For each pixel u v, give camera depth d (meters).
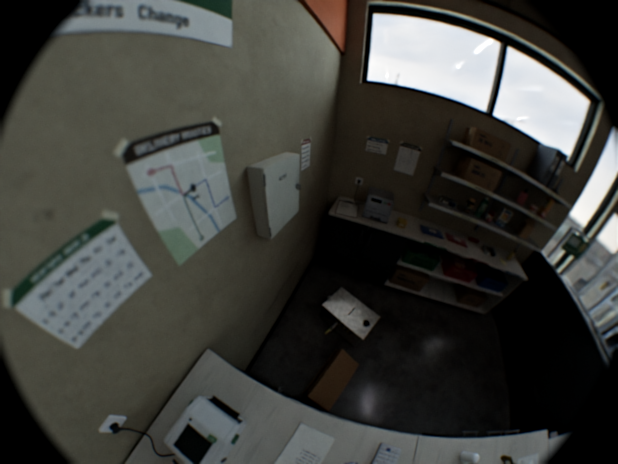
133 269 0.301
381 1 0.542
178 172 0.363
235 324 0.858
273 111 0.623
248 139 0.565
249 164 0.625
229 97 0.404
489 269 1.453
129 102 0.176
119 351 0.254
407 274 1.748
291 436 0.382
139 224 0.300
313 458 0.312
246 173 0.628
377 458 0.290
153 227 0.340
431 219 1.610
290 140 0.842
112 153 0.191
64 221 0.132
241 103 0.457
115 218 0.237
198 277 0.539
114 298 0.253
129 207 0.265
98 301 0.211
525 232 0.929
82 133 0.120
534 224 0.862
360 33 0.816
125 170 0.231
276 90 0.577
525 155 0.731
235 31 0.276
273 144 0.720
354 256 1.839
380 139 1.386
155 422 0.304
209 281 0.599
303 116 0.869
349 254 1.852
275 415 0.443
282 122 0.714
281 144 0.779
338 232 1.736
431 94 0.969
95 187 0.180
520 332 0.929
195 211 0.460
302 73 0.676
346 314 1.457
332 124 1.381
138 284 0.319
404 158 1.391
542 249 0.968
